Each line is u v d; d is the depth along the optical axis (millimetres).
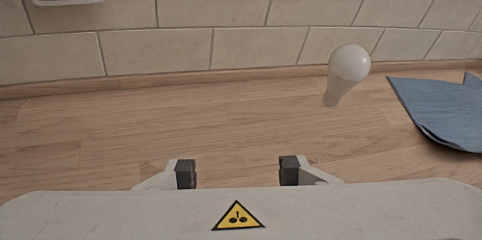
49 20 319
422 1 447
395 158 412
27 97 384
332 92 437
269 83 480
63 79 387
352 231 90
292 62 478
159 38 380
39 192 118
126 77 408
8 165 314
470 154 441
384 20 459
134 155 352
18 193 296
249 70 460
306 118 438
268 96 458
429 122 471
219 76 452
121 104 402
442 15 483
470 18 508
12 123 353
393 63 544
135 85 422
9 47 327
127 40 369
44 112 372
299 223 95
